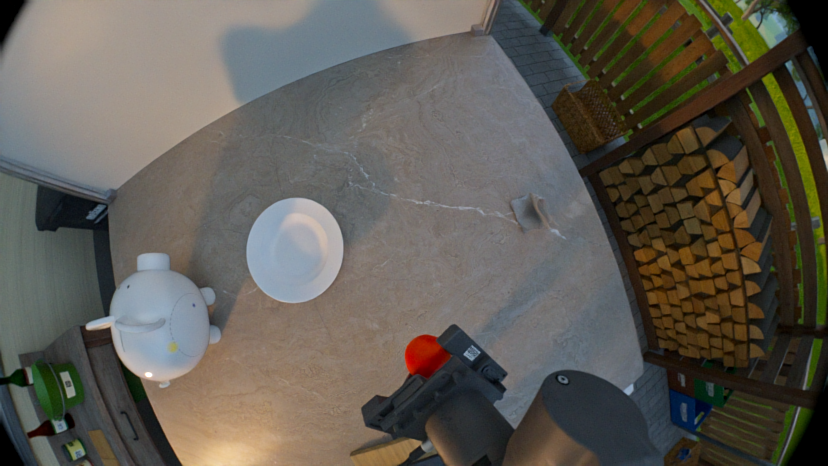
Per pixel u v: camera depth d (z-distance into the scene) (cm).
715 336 72.7
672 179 84.4
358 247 50.9
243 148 53.7
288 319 48.4
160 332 29.5
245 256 50.0
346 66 57.5
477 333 48.8
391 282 50.0
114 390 46.6
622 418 7.2
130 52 25.1
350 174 53.1
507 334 48.8
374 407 16.6
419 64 58.0
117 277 47.8
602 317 49.5
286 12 37.5
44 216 40.5
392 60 58.0
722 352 67.1
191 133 53.9
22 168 18.5
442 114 55.7
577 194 53.7
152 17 22.7
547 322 49.2
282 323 48.2
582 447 6.2
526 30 159.5
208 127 54.6
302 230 50.4
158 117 42.6
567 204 53.2
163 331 30.0
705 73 65.3
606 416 7.4
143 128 42.1
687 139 68.8
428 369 24.7
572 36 136.4
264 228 48.3
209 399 44.6
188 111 47.0
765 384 34.7
